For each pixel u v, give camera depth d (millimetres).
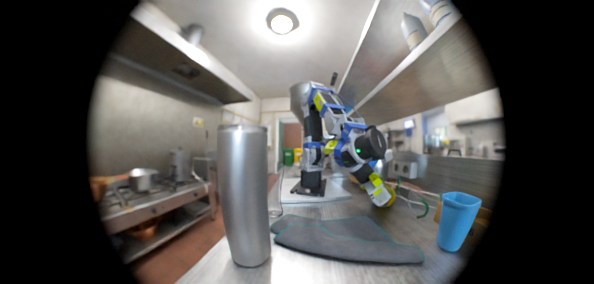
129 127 659
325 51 1947
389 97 403
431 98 319
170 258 521
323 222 258
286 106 4349
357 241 170
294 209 330
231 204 127
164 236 610
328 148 323
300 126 6530
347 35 1479
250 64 2336
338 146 290
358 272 113
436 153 2765
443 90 239
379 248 138
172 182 1072
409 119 2543
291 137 6584
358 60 571
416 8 176
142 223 568
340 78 2902
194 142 1685
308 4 1014
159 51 618
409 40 205
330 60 2208
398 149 3155
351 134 264
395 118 710
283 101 4369
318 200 378
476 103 737
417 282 62
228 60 2085
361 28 1279
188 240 817
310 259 151
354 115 741
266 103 4459
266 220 154
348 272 117
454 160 198
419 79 236
